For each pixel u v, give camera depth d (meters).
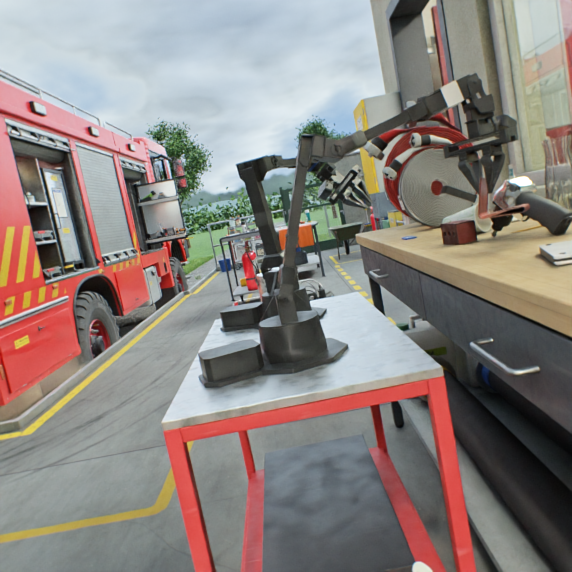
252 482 1.727
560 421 0.670
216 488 2.200
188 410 0.919
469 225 1.286
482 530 1.308
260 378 1.021
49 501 2.377
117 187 7.090
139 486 2.352
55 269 5.029
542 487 1.170
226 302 7.326
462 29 2.311
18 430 3.477
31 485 2.584
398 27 3.468
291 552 1.169
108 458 2.730
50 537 2.069
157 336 5.815
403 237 1.717
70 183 5.740
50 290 4.592
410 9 3.354
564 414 0.655
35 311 4.224
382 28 3.708
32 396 6.333
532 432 1.738
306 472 1.509
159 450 2.705
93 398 3.883
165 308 7.722
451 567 1.492
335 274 8.006
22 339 3.958
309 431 2.582
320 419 2.701
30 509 2.335
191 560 1.753
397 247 1.498
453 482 0.913
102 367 4.827
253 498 1.627
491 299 0.823
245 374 1.034
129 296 6.607
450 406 1.723
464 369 2.233
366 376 0.915
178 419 0.887
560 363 0.640
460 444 1.751
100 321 5.748
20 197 4.380
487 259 0.989
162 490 2.274
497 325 0.827
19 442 3.240
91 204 6.014
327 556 1.132
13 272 4.049
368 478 1.413
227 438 2.690
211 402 0.937
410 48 3.484
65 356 4.594
